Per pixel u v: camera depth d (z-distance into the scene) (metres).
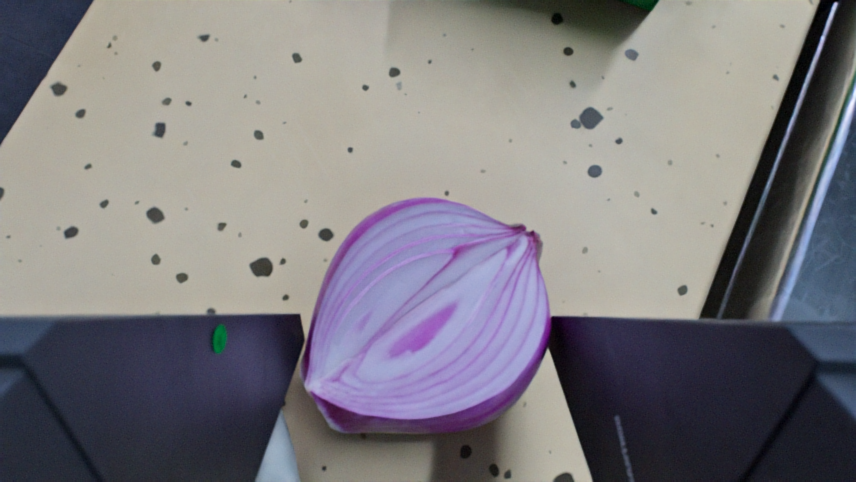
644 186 0.180
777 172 0.186
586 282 0.175
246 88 0.190
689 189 0.180
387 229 0.121
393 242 0.123
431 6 0.194
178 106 0.189
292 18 0.194
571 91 0.187
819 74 0.189
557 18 0.192
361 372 0.126
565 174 0.182
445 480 0.164
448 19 0.193
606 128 0.184
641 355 0.078
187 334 0.071
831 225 0.156
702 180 0.180
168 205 0.182
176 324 0.068
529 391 0.169
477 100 0.187
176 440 0.068
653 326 0.074
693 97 0.186
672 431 0.068
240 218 0.181
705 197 0.179
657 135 0.183
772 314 0.153
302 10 0.195
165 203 0.182
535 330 0.119
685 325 0.065
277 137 0.186
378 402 0.119
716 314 0.183
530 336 0.118
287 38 0.193
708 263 0.175
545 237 0.178
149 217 0.182
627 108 0.186
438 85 0.188
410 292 0.131
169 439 0.066
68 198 0.183
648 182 0.180
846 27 0.185
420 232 0.126
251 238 0.179
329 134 0.186
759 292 0.163
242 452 0.093
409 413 0.115
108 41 0.194
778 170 0.186
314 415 0.169
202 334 0.076
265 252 0.179
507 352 0.118
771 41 0.189
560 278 0.175
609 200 0.180
